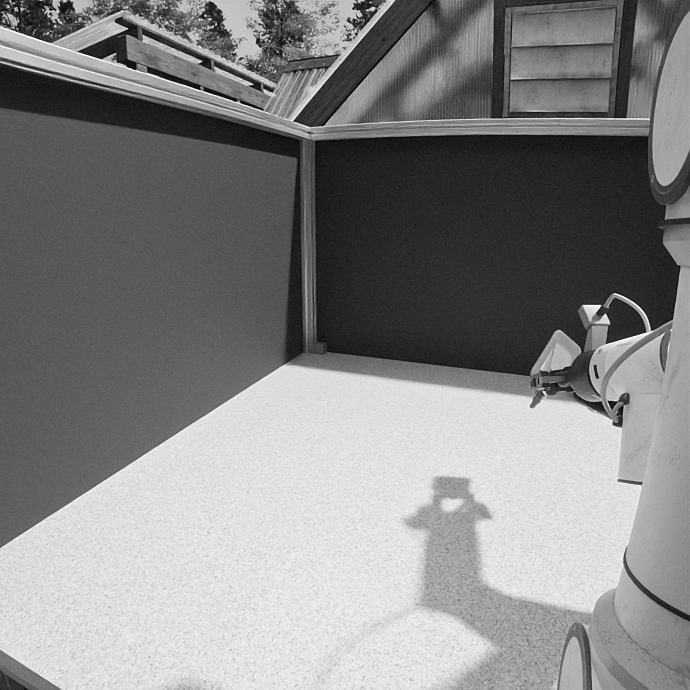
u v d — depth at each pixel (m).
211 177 1.091
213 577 0.636
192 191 1.033
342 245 1.570
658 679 0.243
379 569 0.658
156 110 0.891
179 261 1.022
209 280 1.134
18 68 0.608
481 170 1.340
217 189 1.119
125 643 0.517
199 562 0.665
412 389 1.345
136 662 0.493
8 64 0.590
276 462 0.956
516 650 0.511
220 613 0.573
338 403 1.251
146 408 0.967
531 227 1.328
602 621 0.289
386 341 1.599
